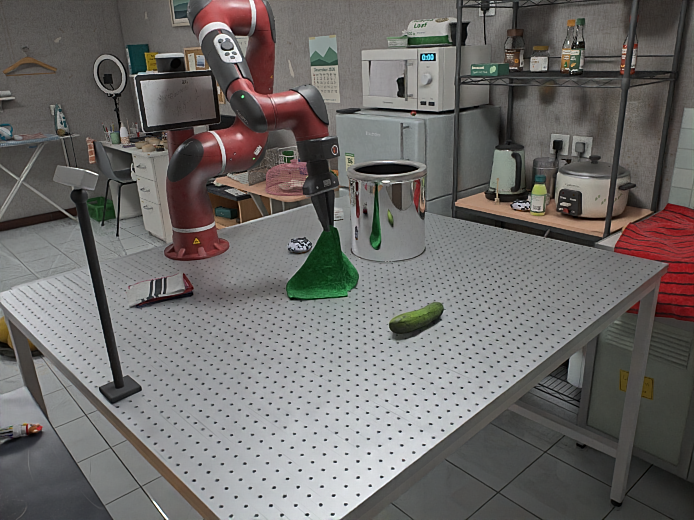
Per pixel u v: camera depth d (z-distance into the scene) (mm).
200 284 1602
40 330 1373
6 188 5202
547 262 1644
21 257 4528
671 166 2124
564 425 1949
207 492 845
